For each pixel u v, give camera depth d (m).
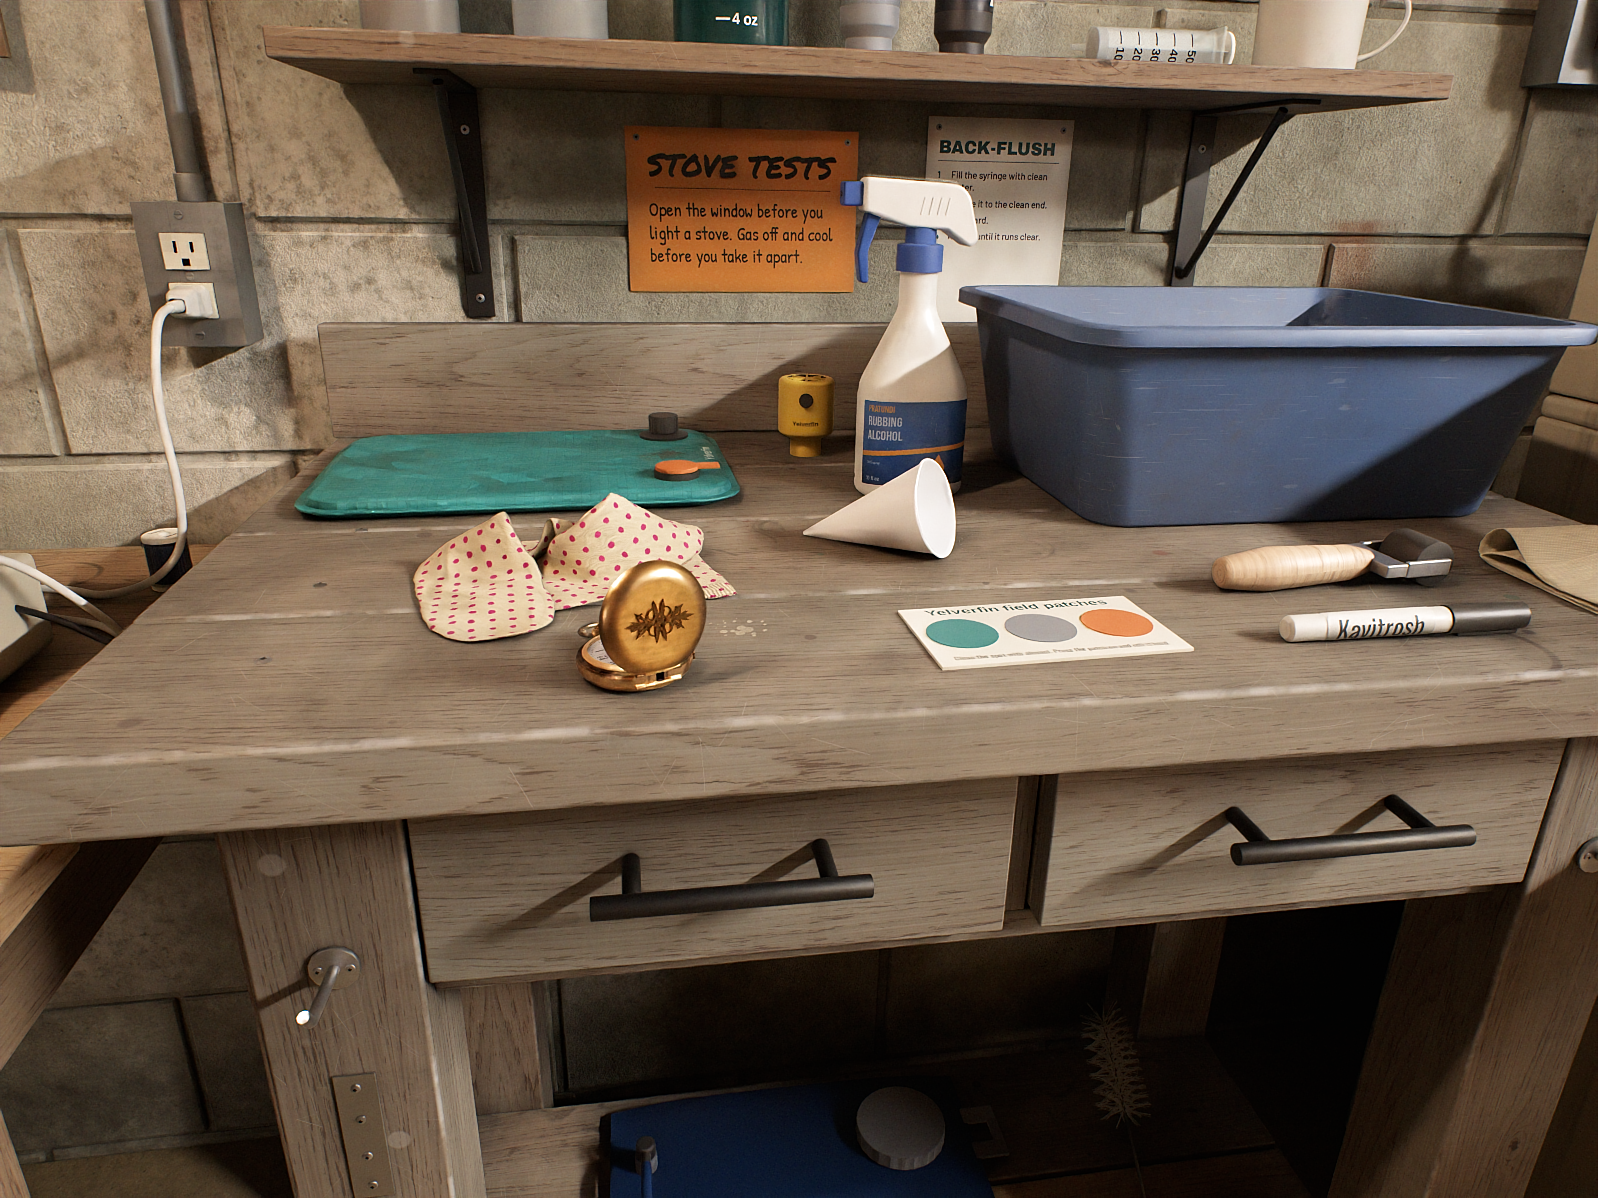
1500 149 1.064
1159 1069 1.166
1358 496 0.753
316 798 0.444
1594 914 0.680
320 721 0.455
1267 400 0.703
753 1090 1.116
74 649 0.758
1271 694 0.503
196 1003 1.185
